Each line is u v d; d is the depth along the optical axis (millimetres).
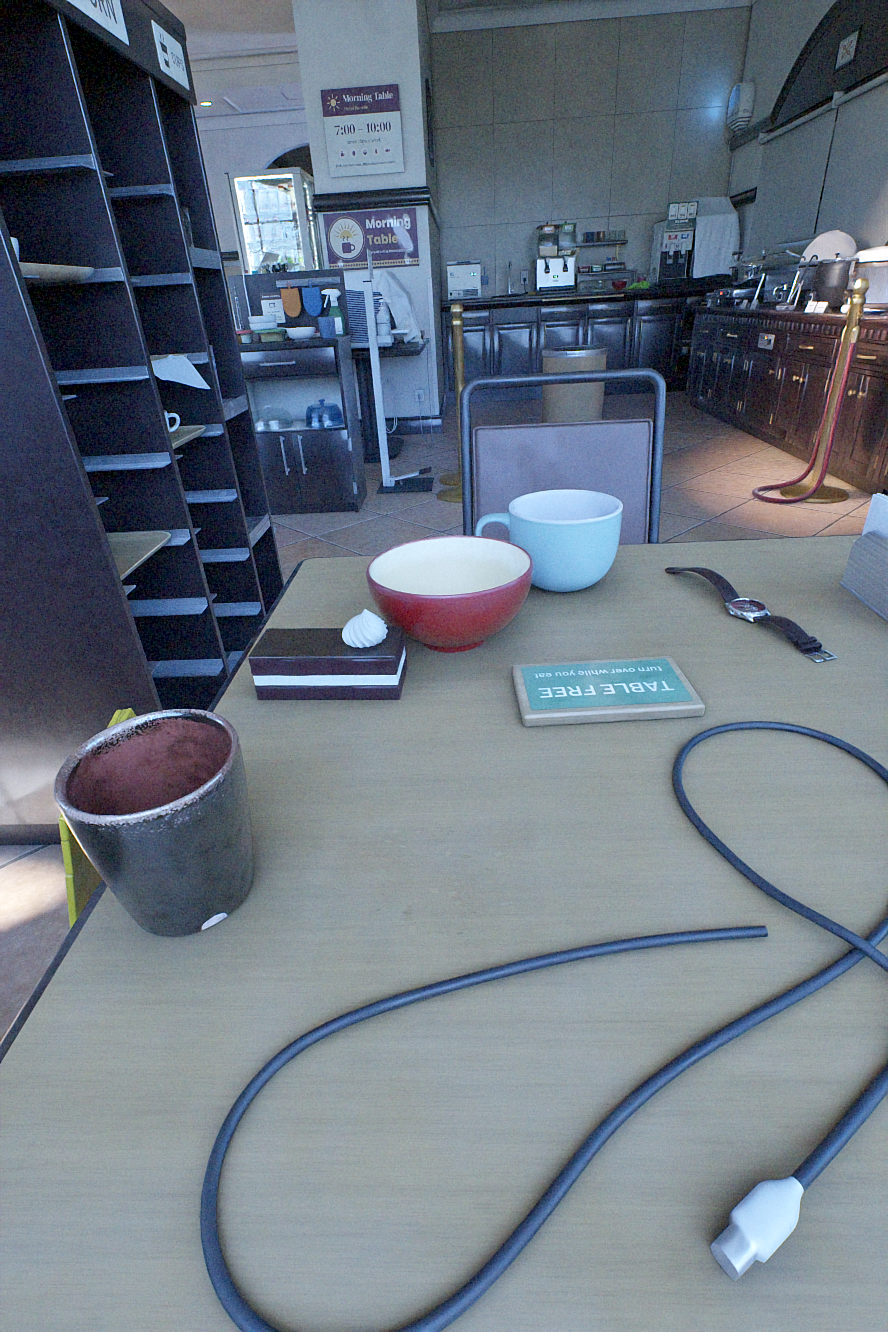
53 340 1216
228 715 520
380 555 609
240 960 324
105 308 1187
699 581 698
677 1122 251
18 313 899
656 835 381
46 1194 242
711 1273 212
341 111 4424
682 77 6004
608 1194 232
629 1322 203
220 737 348
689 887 347
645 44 5899
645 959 312
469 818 402
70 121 1054
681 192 6431
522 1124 253
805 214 4939
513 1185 236
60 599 1116
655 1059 272
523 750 459
